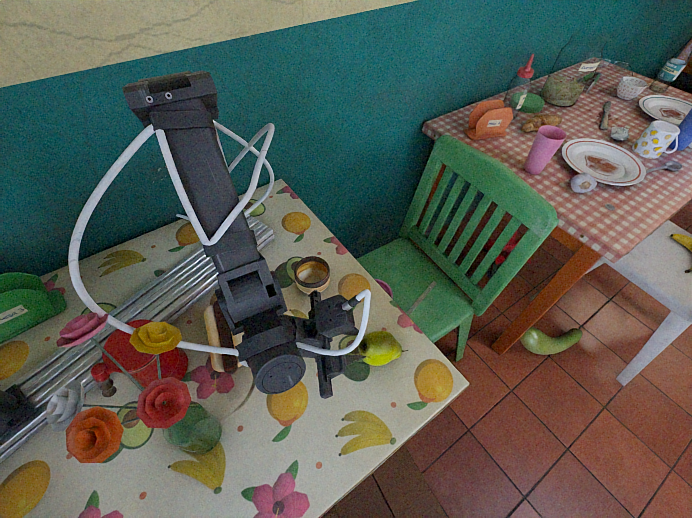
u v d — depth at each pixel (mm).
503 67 1221
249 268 391
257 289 399
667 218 879
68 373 564
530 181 957
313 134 920
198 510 479
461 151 928
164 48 599
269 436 540
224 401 571
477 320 1518
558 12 1194
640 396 1328
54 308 657
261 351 394
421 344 643
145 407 310
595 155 1037
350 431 547
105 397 570
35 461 511
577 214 877
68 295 691
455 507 1094
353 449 531
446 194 1635
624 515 1092
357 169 1125
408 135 1163
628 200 917
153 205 786
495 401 1302
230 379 594
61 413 314
